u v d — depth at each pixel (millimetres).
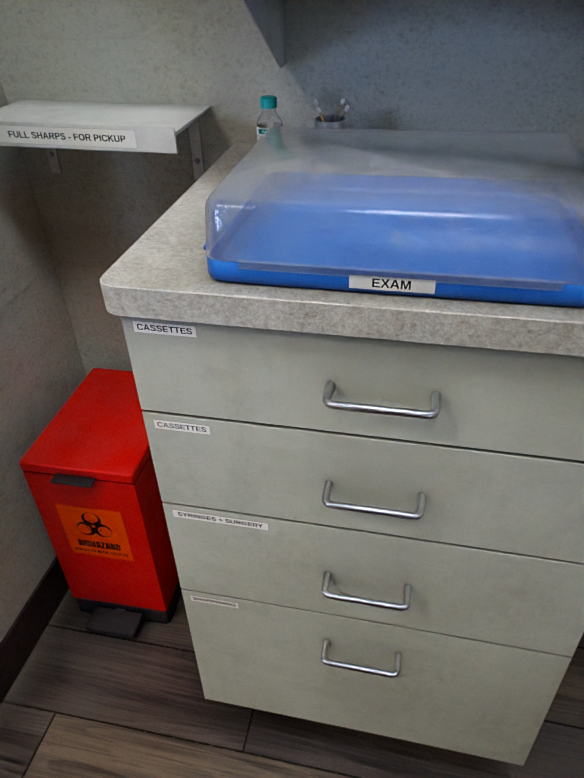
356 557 708
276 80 867
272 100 776
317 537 702
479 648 764
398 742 1038
